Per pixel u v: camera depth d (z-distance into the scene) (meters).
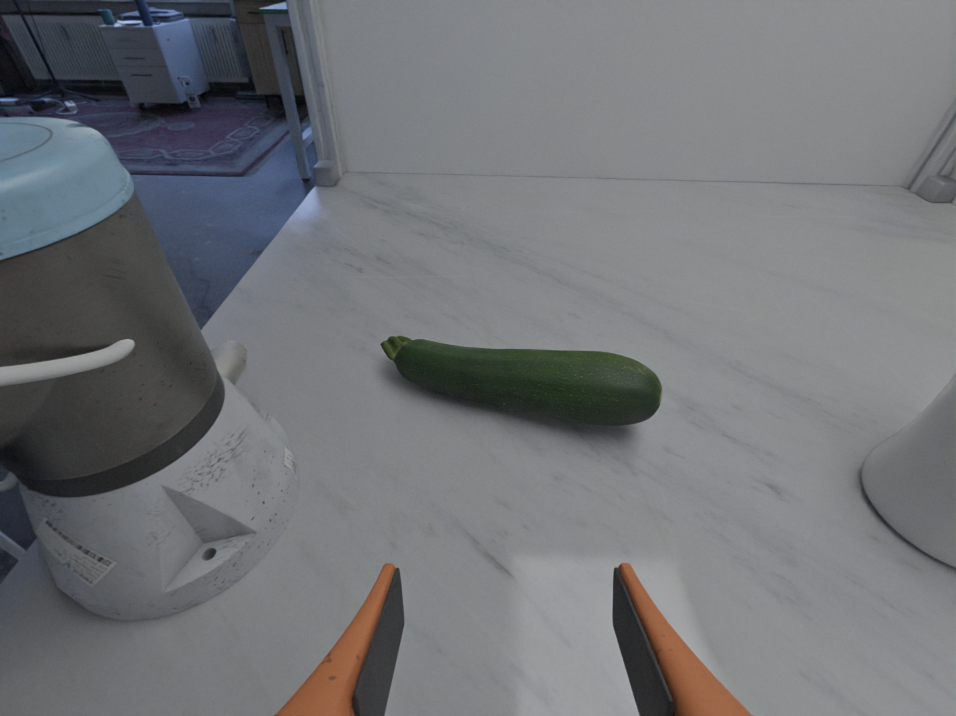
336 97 0.638
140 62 3.689
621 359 0.301
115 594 0.213
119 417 0.179
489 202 0.621
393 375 0.365
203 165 2.947
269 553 0.256
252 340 0.397
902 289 0.464
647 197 0.638
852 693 0.209
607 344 0.396
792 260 0.507
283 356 0.381
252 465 0.242
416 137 0.667
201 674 0.213
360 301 0.442
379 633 0.099
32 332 0.147
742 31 0.566
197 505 0.218
